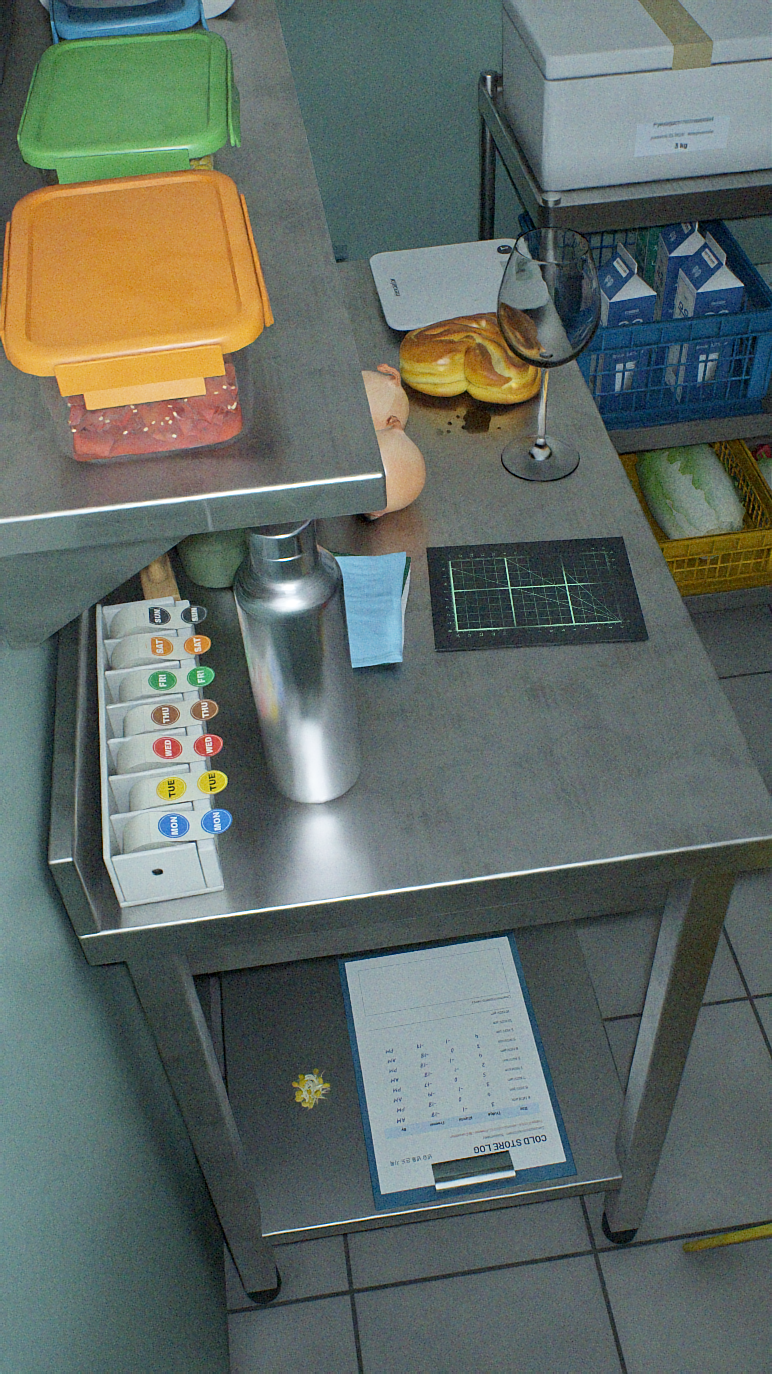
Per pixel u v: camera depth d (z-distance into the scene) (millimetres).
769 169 1660
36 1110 743
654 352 1779
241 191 862
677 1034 1177
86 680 970
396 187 2057
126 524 641
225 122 765
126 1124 1024
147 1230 1056
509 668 1057
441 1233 1574
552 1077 1497
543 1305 1512
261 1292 1501
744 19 1569
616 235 2174
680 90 1562
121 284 638
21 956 755
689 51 1528
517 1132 1448
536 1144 1438
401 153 2018
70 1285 768
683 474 2127
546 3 1633
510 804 959
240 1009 1575
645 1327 1491
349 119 1968
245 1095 1497
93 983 965
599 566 1135
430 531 1183
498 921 1064
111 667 1036
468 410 1312
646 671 1049
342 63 1907
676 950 1067
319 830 950
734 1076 1700
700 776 971
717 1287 1518
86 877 865
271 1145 1454
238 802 971
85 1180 848
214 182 709
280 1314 1517
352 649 1067
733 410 1869
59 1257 751
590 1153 1433
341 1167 1433
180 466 652
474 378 1300
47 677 944
